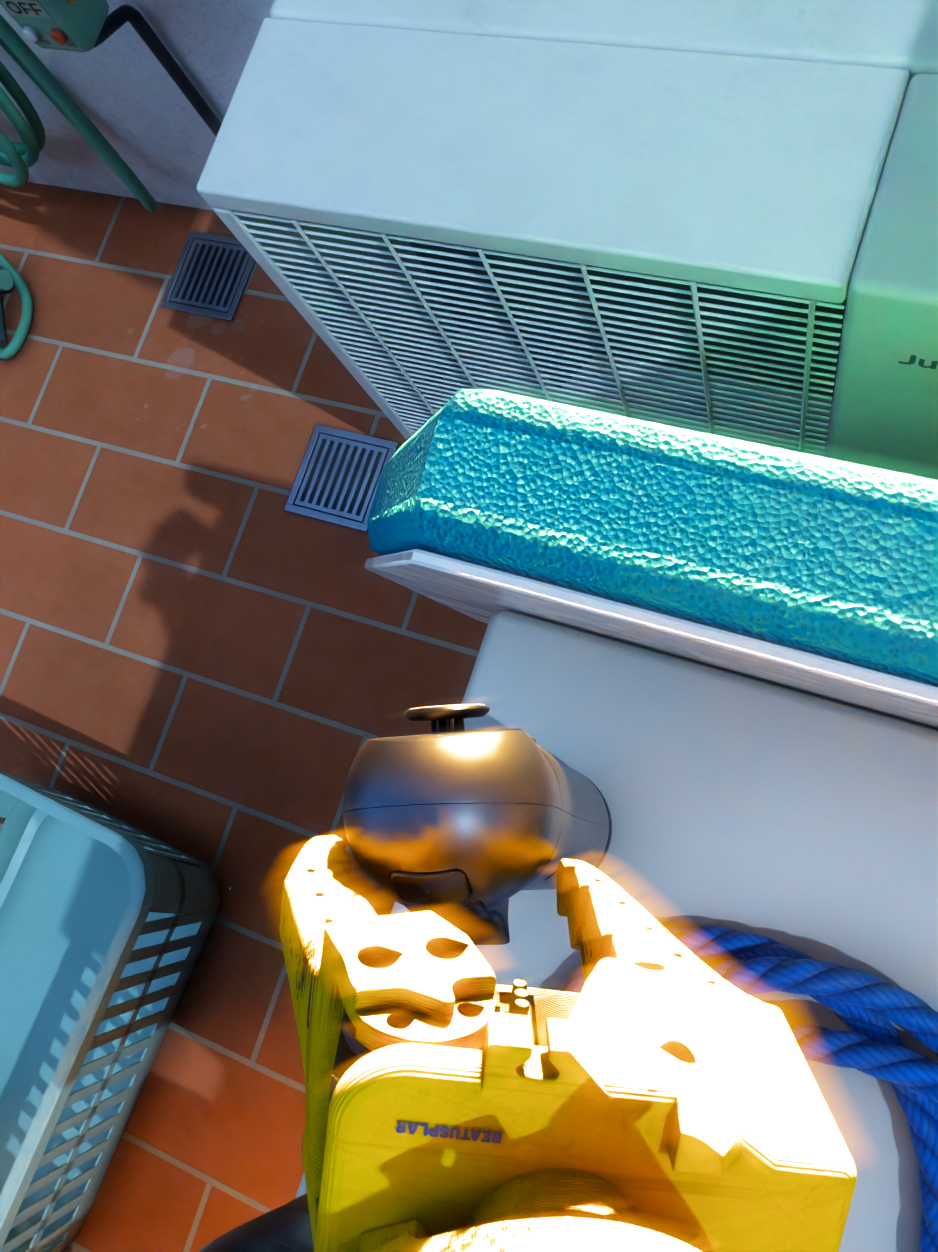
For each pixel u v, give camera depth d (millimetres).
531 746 197
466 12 771
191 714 1377
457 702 1279
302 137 786
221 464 1457
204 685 1382
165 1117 1258
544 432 239
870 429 822
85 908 1349
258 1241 188
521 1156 122
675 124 700
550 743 319
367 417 1409
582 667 322
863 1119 273
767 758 301
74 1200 1190
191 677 1390
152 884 1067
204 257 1548
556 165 718
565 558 236
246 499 1432
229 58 1175
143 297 1566
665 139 699
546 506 236
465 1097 120
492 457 242
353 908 179
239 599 1398
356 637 1337
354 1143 121
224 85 1231
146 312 1558
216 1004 1273
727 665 295
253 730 1346
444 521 246
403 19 786
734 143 684
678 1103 120
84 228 1632
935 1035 262
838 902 287
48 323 1606
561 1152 122
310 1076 157
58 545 1502
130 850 1065
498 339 1274
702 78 703
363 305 920
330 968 147
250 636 1380
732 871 296
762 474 223
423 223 739
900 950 280
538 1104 120
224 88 1238
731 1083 130
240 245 1536
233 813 1327
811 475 221
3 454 1570
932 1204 257
